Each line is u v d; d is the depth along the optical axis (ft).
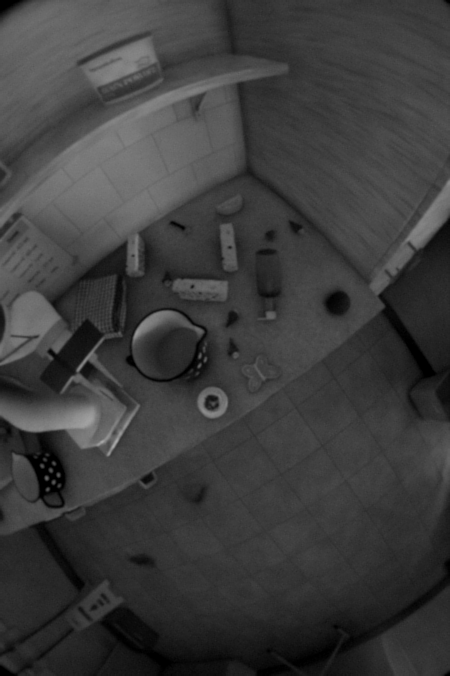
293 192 1.948
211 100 1.357
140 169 1.665
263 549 3.776
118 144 1.338
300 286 1.899
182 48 0.815
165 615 3.318
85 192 1.527
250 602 3.337
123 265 2.190
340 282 1.864
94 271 2.234
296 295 1.884
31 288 1.876
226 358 1.833
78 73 0.649
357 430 4.197
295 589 3.331
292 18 0.440
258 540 3.854
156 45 0.718
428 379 3.819
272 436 4.415
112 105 0.763
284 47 0.692
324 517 3.812
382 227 1.308
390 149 0.831
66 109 0.843
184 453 4.533
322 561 3.489
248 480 4.246
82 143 0.704
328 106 0.918
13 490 1.744
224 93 1.332
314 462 4.168
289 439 4.356
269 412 4.539
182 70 0.820
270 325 1.852
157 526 4.153
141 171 1.689
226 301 1.946
